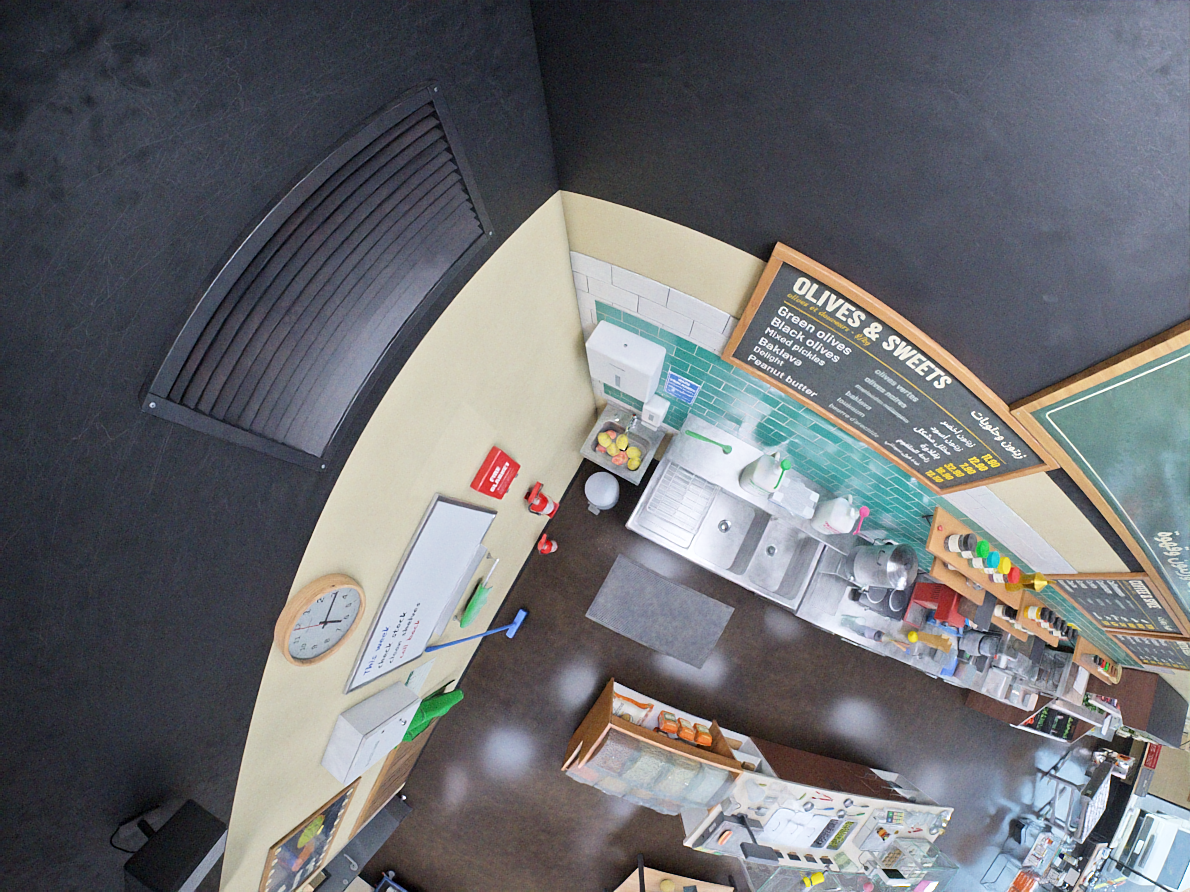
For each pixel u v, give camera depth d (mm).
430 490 1003
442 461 1000
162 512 243
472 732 2389
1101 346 252
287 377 379
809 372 961
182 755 241
